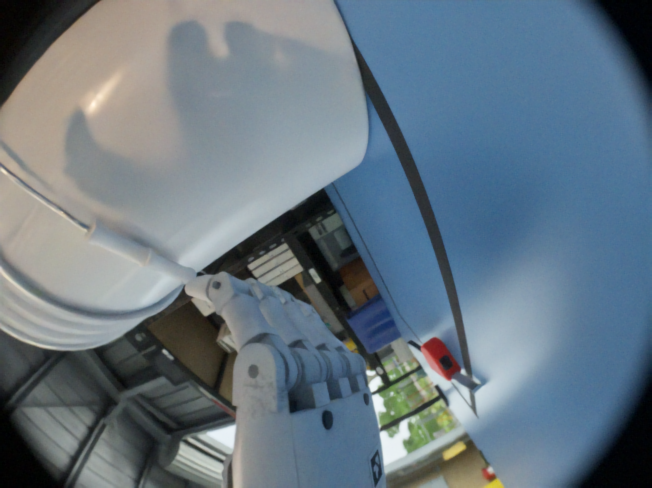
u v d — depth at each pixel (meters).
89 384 1.487
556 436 0.072
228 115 0.098
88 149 0.077
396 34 0.070
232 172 0.120
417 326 0.391
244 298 0.074
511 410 0.130
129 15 0.062
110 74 0.068
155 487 1.458
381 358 1.879
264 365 0.051
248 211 0.154
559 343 0.064
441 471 3.248
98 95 0.069
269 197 0.154
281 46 0.088
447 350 0.249
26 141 0.062
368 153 0.181
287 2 0.078
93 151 0.079
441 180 0.106
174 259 0.148
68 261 0.096
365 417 0.074
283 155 0.129
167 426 2.048
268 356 0.052
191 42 0.075
